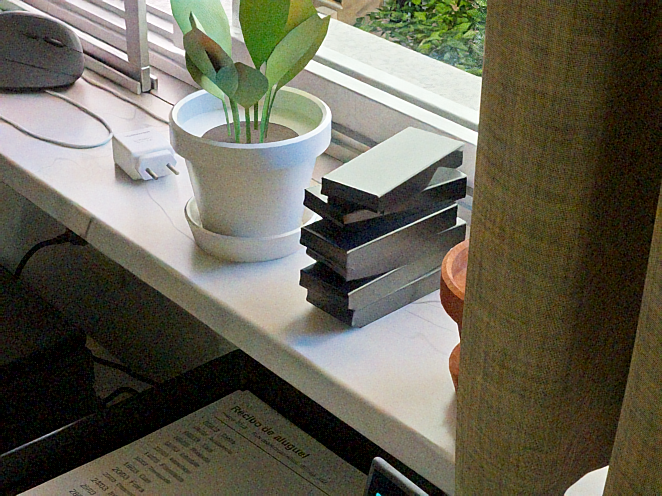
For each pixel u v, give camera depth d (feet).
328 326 3.001
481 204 1.734
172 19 4.626
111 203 3.517
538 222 1.641
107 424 4.467
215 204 3.200
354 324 2.975
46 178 3.643
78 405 4.066
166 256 3.271
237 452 3.513
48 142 3.851
